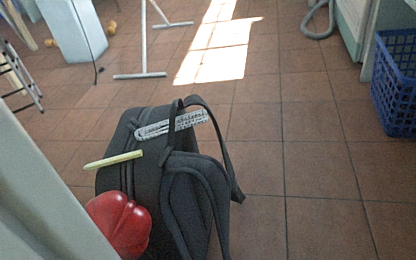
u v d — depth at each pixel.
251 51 1.671
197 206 0.701
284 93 1.300
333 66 1.397
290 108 1.211
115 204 0.396
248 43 1.759
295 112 1.185
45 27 2.852
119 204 0.399
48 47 2.370
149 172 0.467
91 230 0.314
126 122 0.561
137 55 1.920
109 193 0.406
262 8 2.179
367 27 1.219
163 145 0.489
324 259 0.729
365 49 1.279
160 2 2.803
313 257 0.737
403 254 0.705
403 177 0.867
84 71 1.875
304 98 1.246
